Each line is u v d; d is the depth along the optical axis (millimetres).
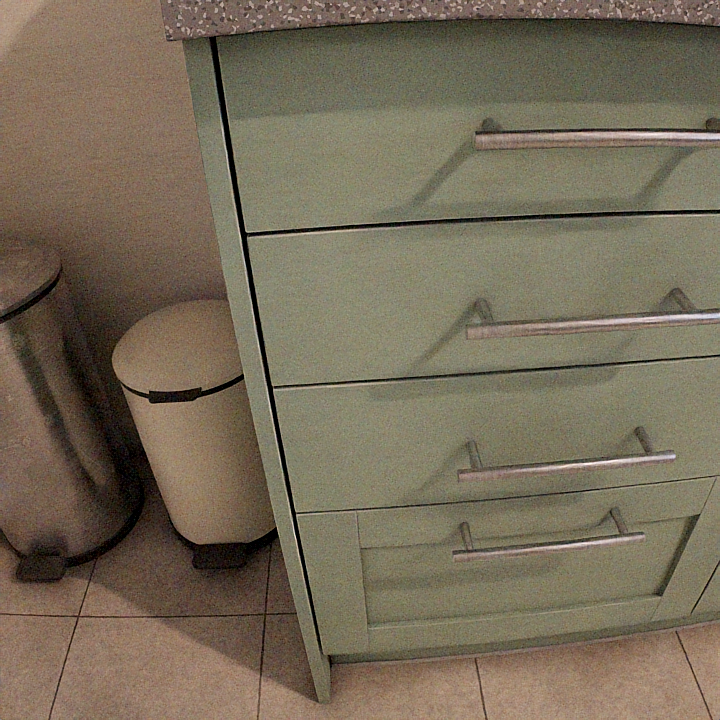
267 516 1069
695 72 368
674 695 810
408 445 549
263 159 396
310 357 489
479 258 445
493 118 386
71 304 949
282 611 984
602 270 454
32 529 998
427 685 865
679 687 819
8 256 875
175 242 1045
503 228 431
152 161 960
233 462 961
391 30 352
